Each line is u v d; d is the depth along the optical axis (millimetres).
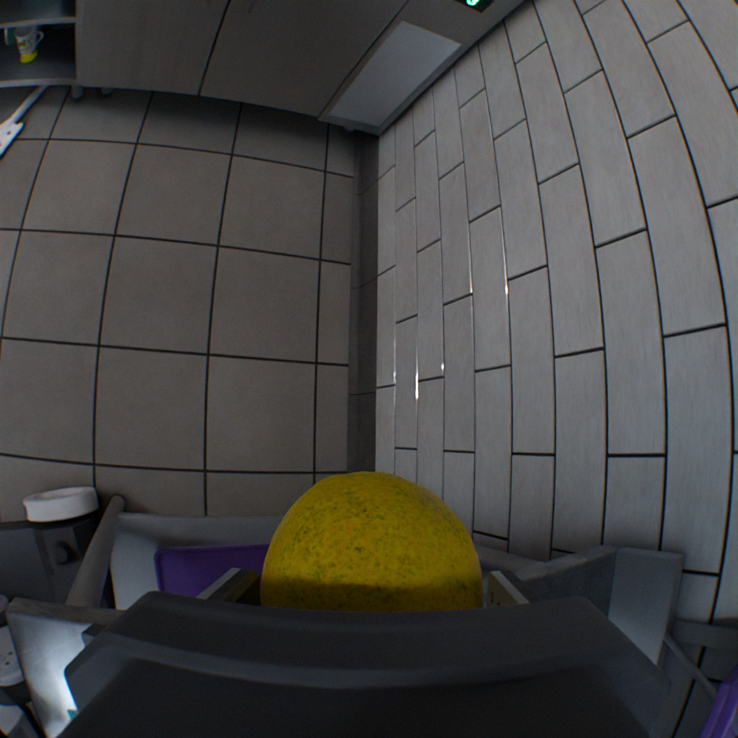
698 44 422
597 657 60
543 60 731
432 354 1039
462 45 927
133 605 76
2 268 956
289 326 1316
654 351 549
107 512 817
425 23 859
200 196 1239
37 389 984
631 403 579
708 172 457
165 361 1153
